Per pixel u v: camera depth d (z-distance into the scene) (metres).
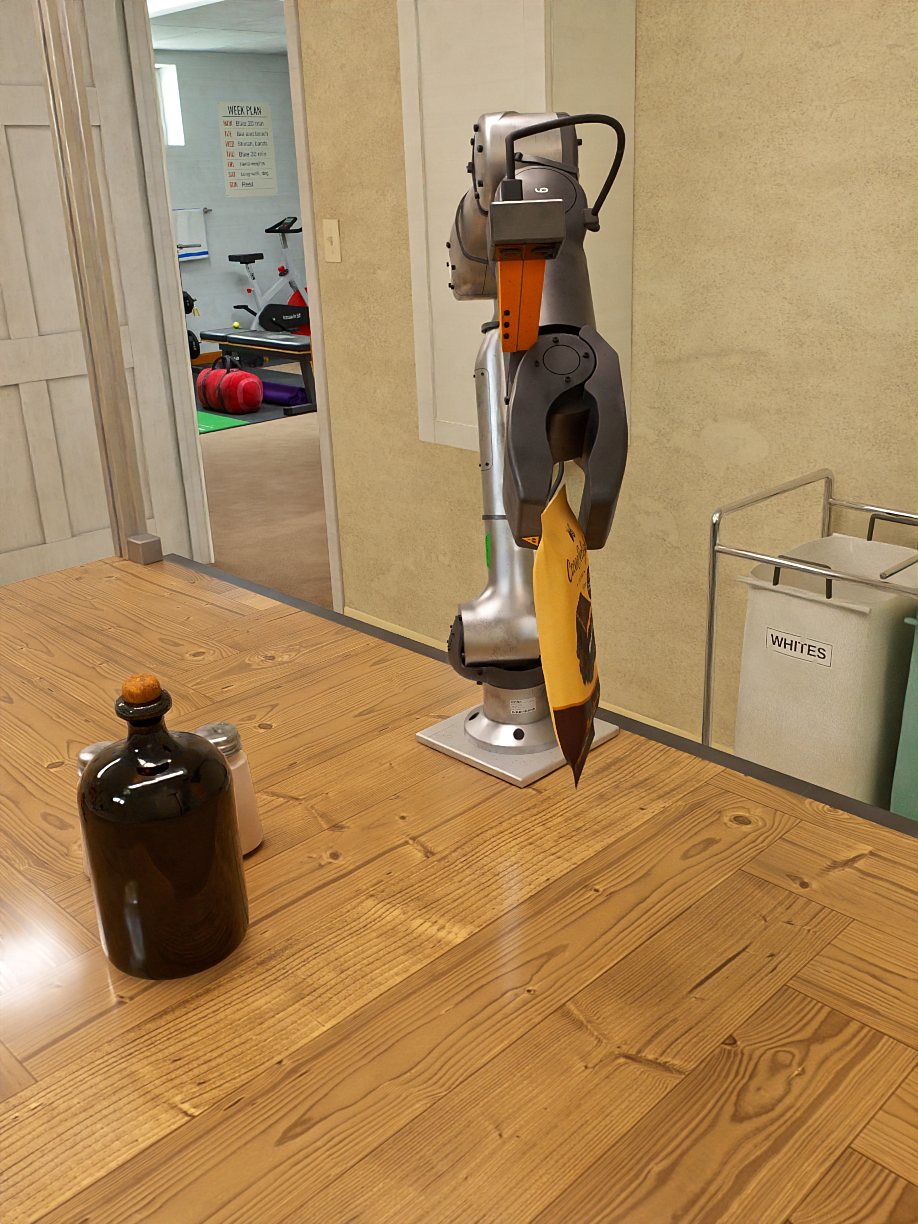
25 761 1.131
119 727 1.196
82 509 3.947
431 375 2.620
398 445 3.202
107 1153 0.667
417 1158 0.656
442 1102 0.695
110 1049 0.748
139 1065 0.733
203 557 4.361
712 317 2.361
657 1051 0.729
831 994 0.773
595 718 1.154
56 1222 0.624
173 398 4.109
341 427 3.368
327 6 2.933
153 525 4.133
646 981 0.792
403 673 1.301
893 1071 0.706
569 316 0.750
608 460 0.694
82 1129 0.685
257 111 9.167
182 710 1.229
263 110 9.202
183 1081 0.719
